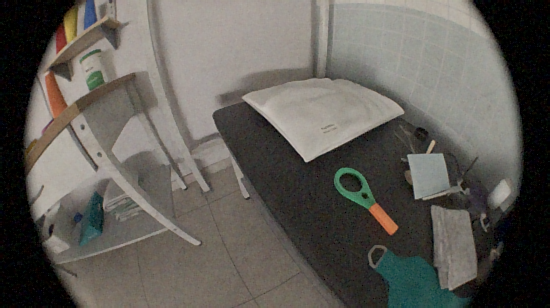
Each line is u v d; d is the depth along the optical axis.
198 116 0.739
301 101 0.317
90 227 0.270
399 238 0.153
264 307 0.402
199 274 0.500
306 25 0.716
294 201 0.229
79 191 0.379
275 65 0.805
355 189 0.236
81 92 0.245
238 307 0.396
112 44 0.240
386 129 0.390
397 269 0.114
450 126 0.332
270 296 0.444
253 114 0.462
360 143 0.336
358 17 0.488
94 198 0.381
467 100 0.214
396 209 0.193
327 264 0.150
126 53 0.334
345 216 0.200
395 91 0.542
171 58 0.487
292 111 0.292
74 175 0.129
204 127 0.796
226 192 0.888
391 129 0.391
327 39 0.696
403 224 0.169
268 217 0.549
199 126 0.774
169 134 0.690
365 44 0.555
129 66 0.379
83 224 0.283
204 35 0.506
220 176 0.989
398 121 0.437
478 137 0.198
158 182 0.621
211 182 0.948
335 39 0.689
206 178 0.975
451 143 0.344
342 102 0.313
